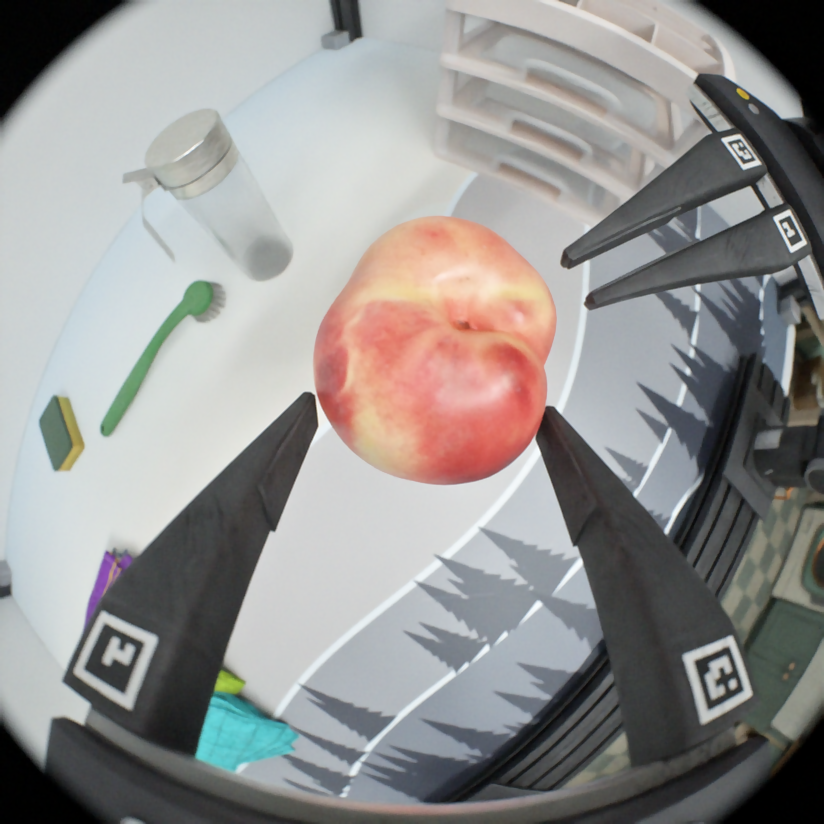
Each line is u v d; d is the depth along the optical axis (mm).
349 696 331
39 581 334
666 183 83
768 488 296
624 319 363
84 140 205
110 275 371
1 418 291
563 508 97
